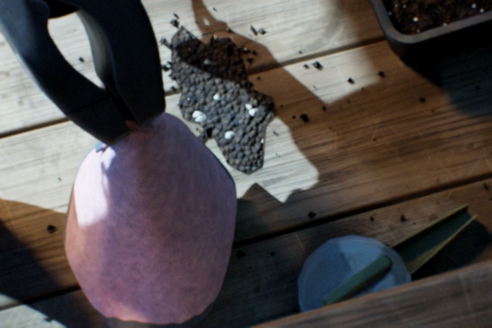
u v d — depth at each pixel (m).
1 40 0.926
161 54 0.924
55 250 0.871
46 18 0.666
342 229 0.877
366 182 0.892
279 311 0.858
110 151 0.740
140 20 0.679
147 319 0.826
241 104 0.907
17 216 0.879
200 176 0.803
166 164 0.758
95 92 0.683
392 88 0.916
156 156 0.746
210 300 0.840
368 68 0.923
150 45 0.685
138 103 0.693
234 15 0.936
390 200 0.888
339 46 0.929
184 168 0.779
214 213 0.823
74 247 0.827
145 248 0.785
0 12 0.660
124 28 0.678
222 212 0.835
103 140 0.694
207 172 0.818
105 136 0.693
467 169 0.896
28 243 0.872
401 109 0.910
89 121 0.687
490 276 0.427
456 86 0.919
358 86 0.916
